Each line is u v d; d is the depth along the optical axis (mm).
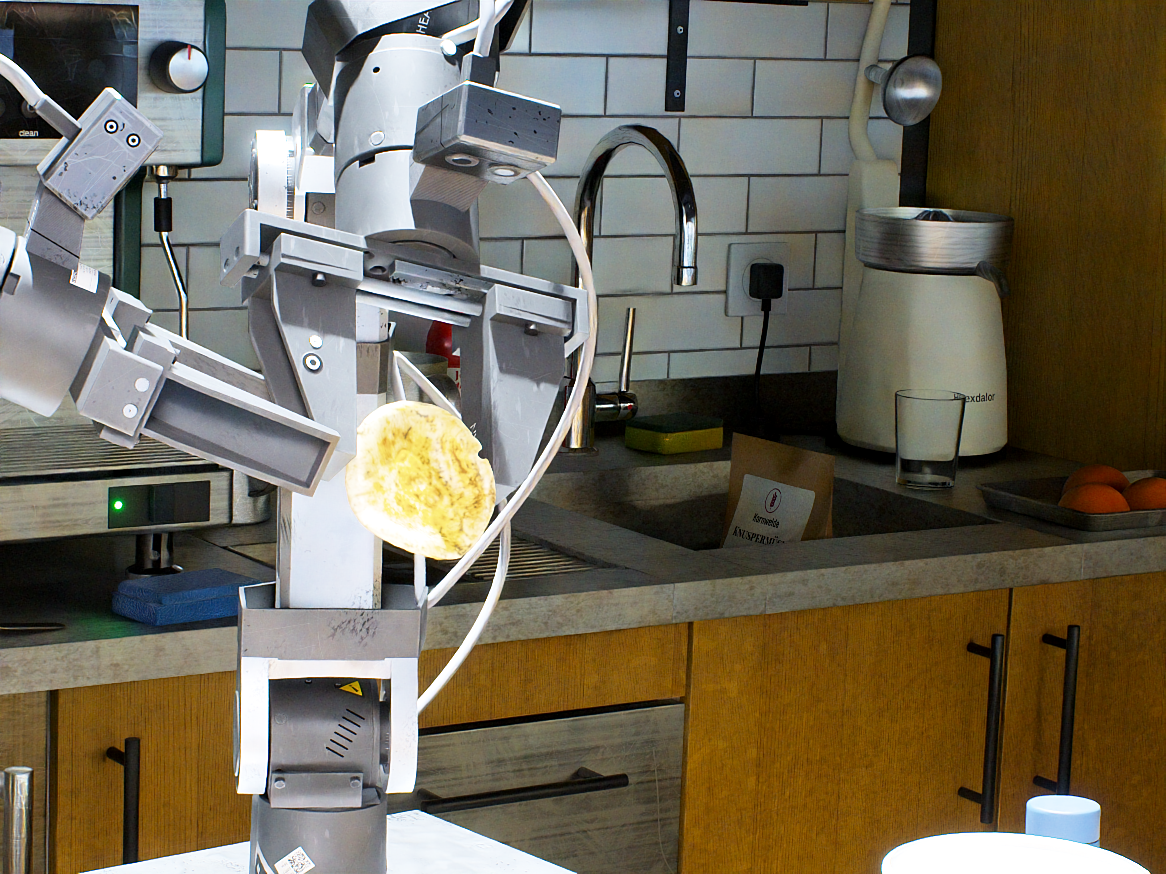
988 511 2965
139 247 2600
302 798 1536
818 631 2713
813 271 3470
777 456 3026
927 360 3201
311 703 1535
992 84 3434
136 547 2489
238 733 1530
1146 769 2969
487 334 1173
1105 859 1014
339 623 1529
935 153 3525
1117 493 2909
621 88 3286
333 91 1220
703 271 3385
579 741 2586
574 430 3186
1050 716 2887
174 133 2425
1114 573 2847
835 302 3495
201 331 3053
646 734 2624
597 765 2600
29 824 2246
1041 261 3380
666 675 2626
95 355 1056
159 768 2367
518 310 1176
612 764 2609
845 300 3359
